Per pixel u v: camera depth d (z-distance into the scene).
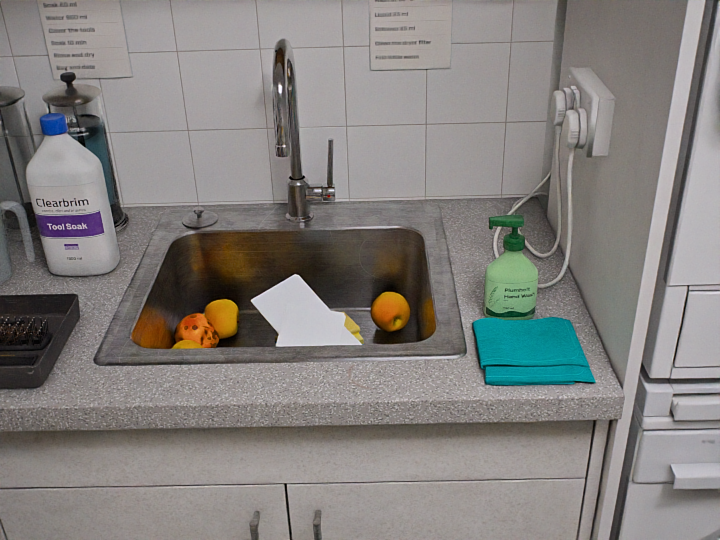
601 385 1.089
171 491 1.212
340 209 1.574
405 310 1.479
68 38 1.449
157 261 1.415
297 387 1.104
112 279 1.371
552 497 1.215
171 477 1.197
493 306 1.213
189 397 1.092
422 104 1.512
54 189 1.297
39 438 1.161
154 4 1.423
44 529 1.254
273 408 1.080
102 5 1.420
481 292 1.301
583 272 1.283
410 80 1.490
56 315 1.269
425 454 1.173
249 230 1.511
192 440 1.161
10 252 1.465
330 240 1.517
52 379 1.135
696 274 1.006
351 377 1.120
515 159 1.566
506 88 1.496
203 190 1.602
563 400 1.072
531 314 1.222
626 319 1.068
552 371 1.104
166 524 1.247
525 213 1.542
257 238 1.516
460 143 1.551
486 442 1.161
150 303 1.334
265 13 1.430
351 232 1.510
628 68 1.035
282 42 1.281
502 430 1.150
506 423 1.143
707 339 1.055
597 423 1.143
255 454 1.174
